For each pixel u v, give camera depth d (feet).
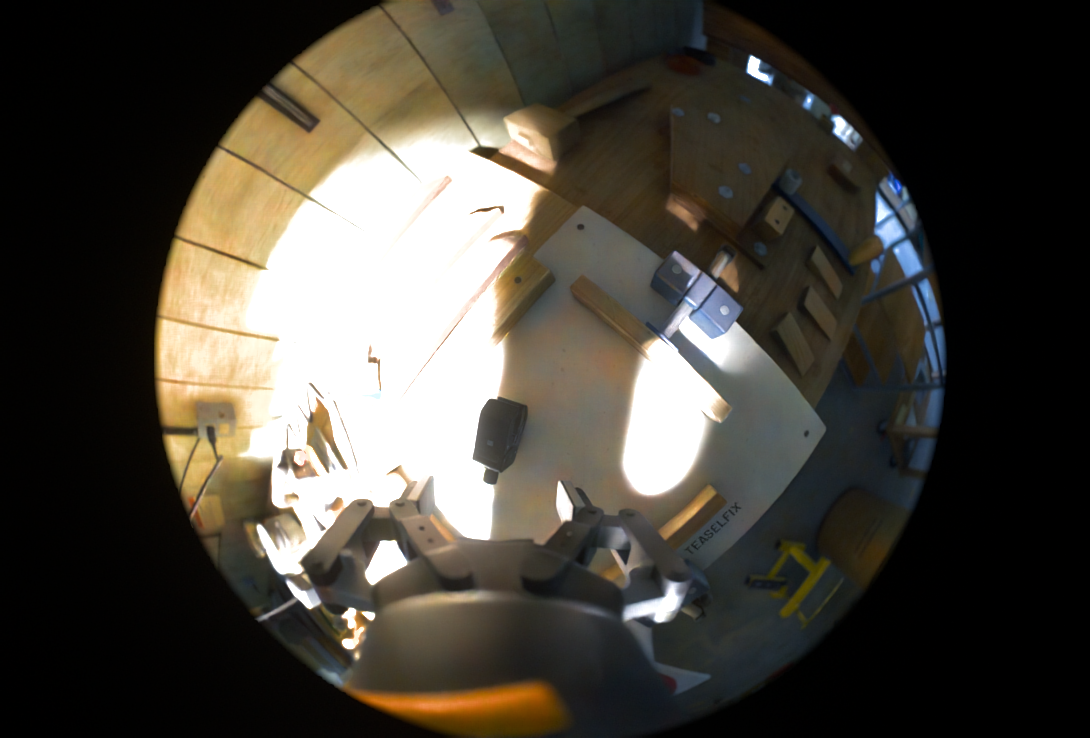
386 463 0.975
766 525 3.018
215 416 0.771
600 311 0.850
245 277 0.761
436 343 1.098
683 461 0.835
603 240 0.970
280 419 1.484
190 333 0.506
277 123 0.398
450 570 0.205
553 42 0.941
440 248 1.123
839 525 2.163
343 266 1.314
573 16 0.759
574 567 0.262
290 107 0.324
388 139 0.952
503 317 0.916
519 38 0.817
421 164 1.231
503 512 0.950
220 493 0.938
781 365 0.994
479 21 0.590
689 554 0.781
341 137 0.744
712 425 0.826
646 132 1.241
